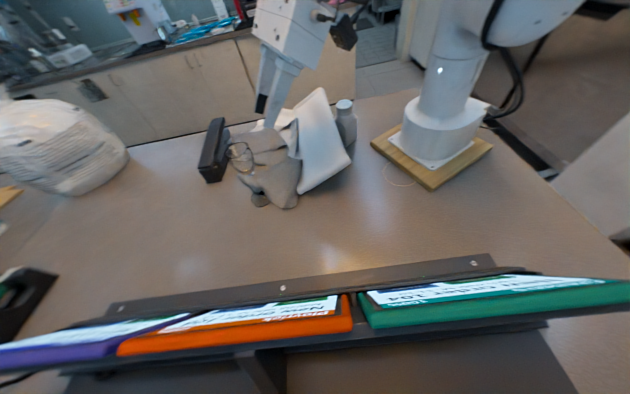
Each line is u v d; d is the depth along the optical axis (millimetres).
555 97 1121
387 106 568
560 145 1130
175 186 510
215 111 2197
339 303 196
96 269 391
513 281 187
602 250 266
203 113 2205
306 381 234
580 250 270
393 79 2540
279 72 256
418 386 215
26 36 1965
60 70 1994
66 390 270
